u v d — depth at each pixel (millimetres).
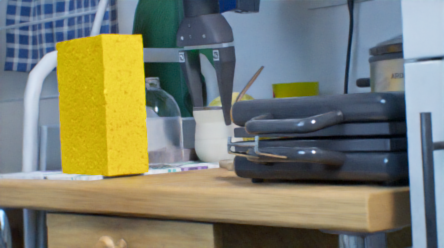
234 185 1115
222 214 1080
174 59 1811
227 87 1541
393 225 958
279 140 1104
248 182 1151
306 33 1790
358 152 1017
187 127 1825
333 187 1021
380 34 1668
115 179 1332
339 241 1002
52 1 2313
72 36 2256
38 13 2338
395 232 1335
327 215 969
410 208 976
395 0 1643
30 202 1365
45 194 1337
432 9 883
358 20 1702
